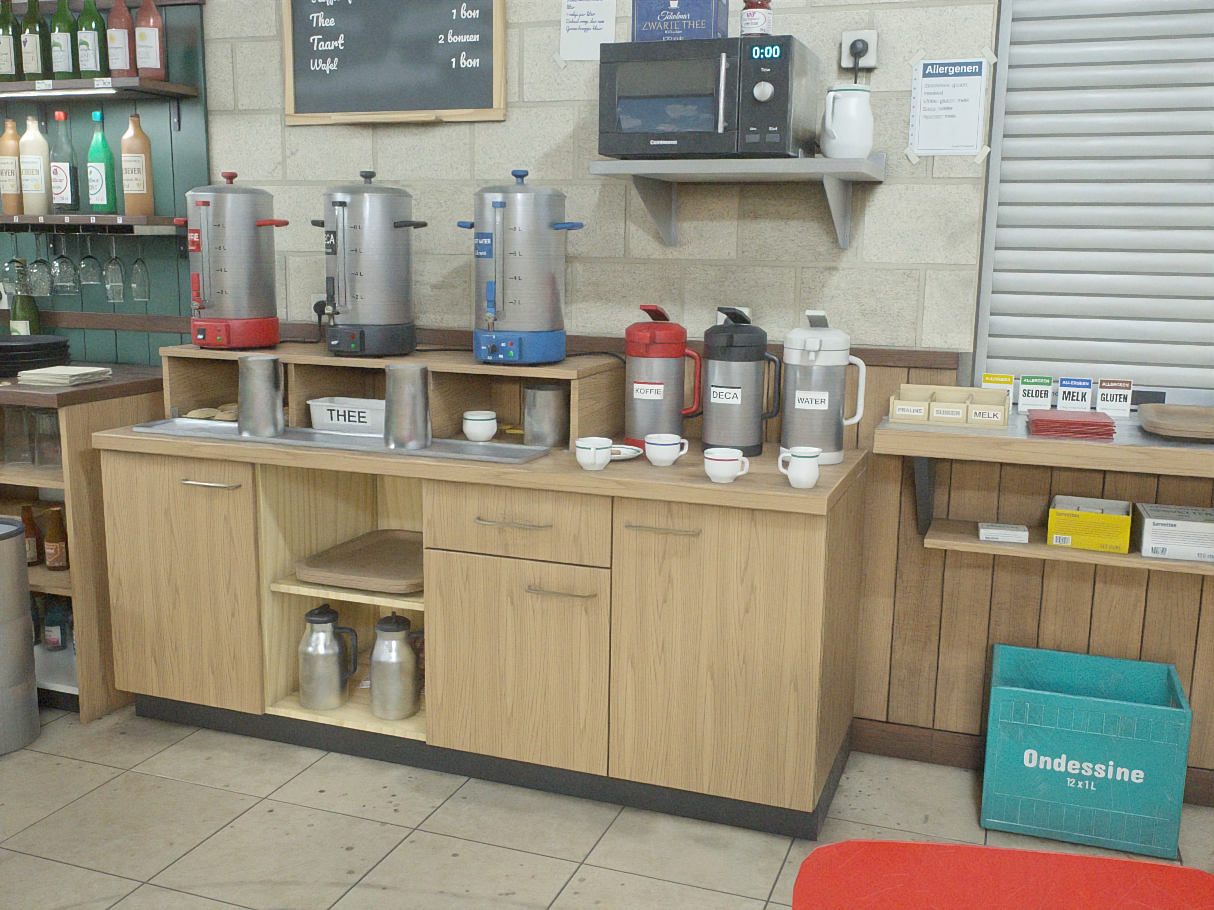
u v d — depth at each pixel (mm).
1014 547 2633
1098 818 2579
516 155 3140
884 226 2846
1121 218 2868
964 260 2795
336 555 3110
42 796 2763
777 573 2462
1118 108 2834
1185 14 2753
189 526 2974
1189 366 2875
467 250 3235
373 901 2347
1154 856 2566
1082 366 2954
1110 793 2562
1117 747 2541
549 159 3111
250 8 3342
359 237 2898
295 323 3444
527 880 2432
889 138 2808
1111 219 2876
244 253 3065
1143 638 2790
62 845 2544
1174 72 2777
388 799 2774
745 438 2777
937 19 2727
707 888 2414
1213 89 2756
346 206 2889
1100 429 2519
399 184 3275
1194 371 2869
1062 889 984
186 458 2942
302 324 3435
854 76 2811
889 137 2807
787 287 2950
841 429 2723
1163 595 2758
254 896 2358
